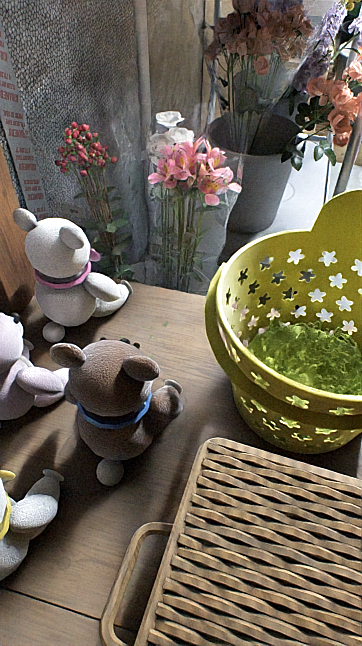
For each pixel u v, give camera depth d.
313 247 0.547
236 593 0.296
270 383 0.421
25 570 0.452
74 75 0.845
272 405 0.409
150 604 0.294
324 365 0.543
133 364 0.399
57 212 0.888
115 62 1.008
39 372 0.504
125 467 0.524
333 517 0.329
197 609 0.289
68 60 0.813
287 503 0.337
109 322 0.672
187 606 0.289
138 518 0.486
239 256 0.506
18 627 0.420
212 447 0.363
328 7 1.694
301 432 0.476
